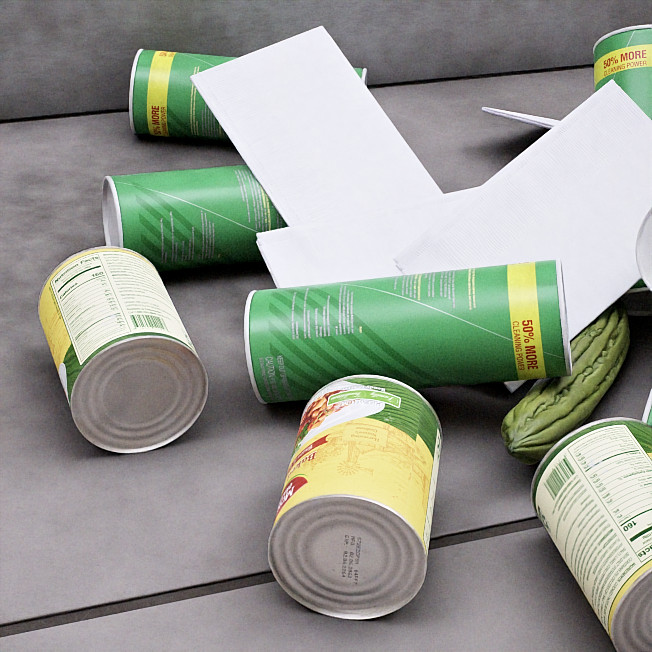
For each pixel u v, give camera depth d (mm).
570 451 729
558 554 761
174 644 691
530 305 793
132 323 786
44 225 1028
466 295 802
